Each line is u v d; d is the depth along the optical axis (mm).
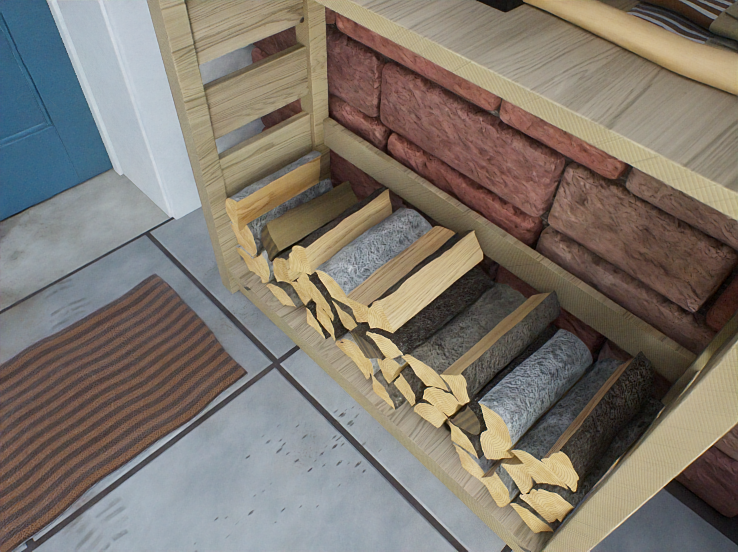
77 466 1145
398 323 973
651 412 933
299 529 1085
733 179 411
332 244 1124
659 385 1052
